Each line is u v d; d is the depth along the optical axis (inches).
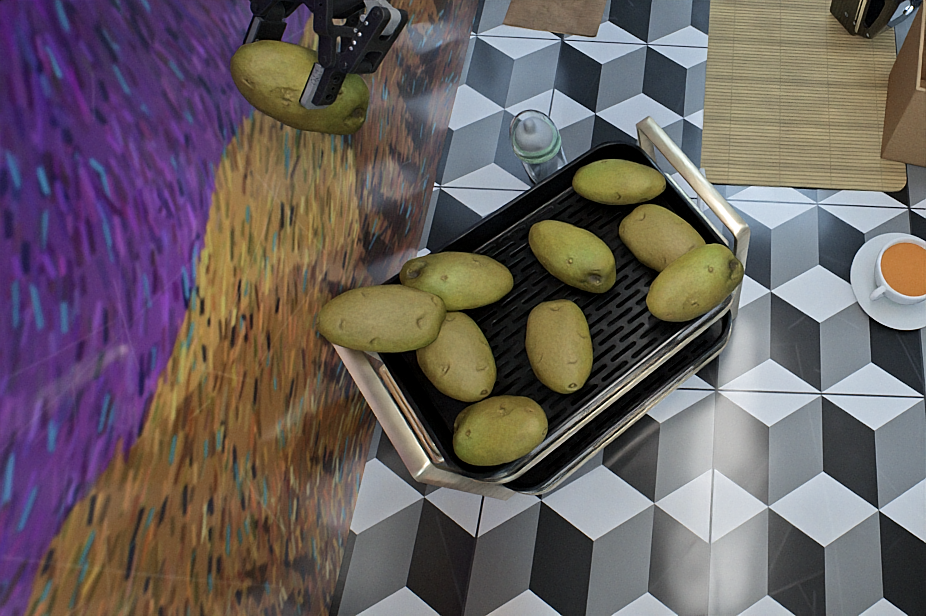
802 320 41.18
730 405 38.88
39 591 18.89
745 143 45.95
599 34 49.33
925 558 36.10
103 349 20.51
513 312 31.12
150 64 21.69
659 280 27.86
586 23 49.49
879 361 40.38
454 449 26.60
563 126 45.97
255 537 27.89
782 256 42.85
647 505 36.49
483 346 28.11
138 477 22.00
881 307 41.17
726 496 36.87
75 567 19.94
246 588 27.49
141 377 21.92
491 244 31.59
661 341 30.11
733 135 46.17
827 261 42.86
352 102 23.09
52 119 18.60
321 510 32.61
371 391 25.83
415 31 40.04
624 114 46.61
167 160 22.53
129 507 21.71
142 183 21.60
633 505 36.45
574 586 34.74
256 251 27.11
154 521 22.72
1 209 17.40
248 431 27.15
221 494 25.81
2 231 17.45
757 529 36.27
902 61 44.71
